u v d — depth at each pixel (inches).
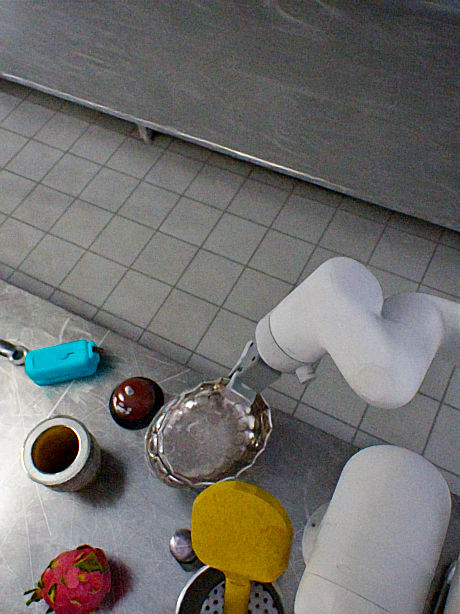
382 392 20.27
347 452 30.76
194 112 81.76
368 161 72.94
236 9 64.18
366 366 20.32
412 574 16.90
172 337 76.94
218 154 94.06
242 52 68.68
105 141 97.67
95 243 86.34
